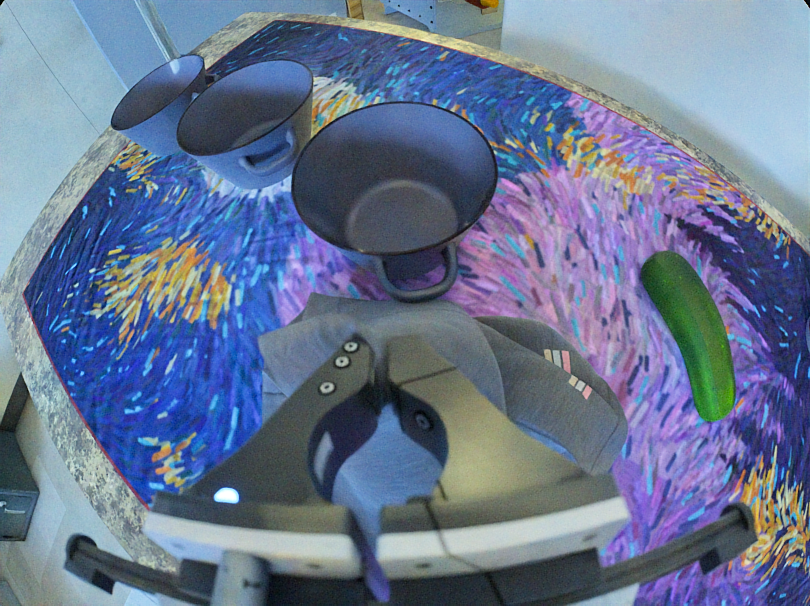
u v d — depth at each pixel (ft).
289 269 1.018
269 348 0.391
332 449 0.319
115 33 2.134
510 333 0.858
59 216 1.264
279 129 0.894
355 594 0.177
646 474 0.745
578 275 0.950
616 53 1.423
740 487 0.675
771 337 0.819
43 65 1.844
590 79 1.674
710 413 0.700
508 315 0.925
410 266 0.829
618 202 1.029
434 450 0.332
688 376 0.788
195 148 1.003
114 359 0.960
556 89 1.239
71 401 0.915
